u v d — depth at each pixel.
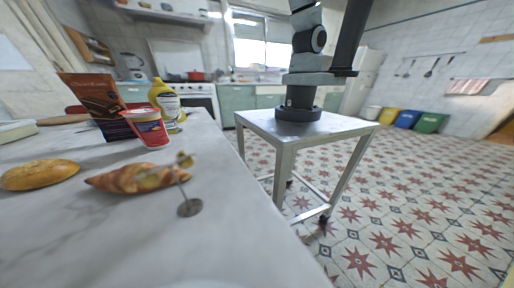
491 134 2.296
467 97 2.013
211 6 1.832
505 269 0.638
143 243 0.142
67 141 0.368
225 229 0.156
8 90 1.121
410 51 2.386
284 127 0.429
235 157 0.301
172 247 0.139
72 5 1.343
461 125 2.121
